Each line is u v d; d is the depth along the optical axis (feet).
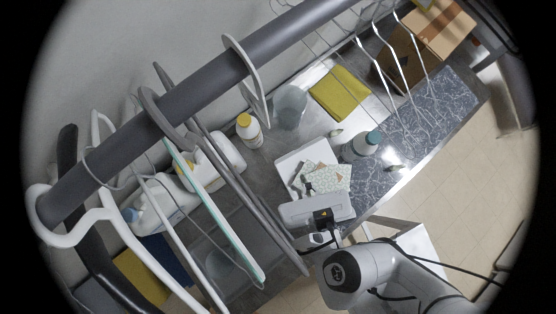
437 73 3.264
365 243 1.640
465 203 5.715
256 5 1.593
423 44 2.324
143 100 0.504
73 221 0.836
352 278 1.403
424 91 3.200
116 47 1.141
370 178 2.956
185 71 1.683
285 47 0.625
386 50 2.830
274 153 3.037
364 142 2.319
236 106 2.733
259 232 2.827
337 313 5.230
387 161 2.998
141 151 0.568
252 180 2.967
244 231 2.831
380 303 2.553
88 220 0.666
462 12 2.419
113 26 1.034
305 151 2.541
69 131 1.130
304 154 2.541
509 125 6.154
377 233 5.607
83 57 1.043
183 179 2.225
